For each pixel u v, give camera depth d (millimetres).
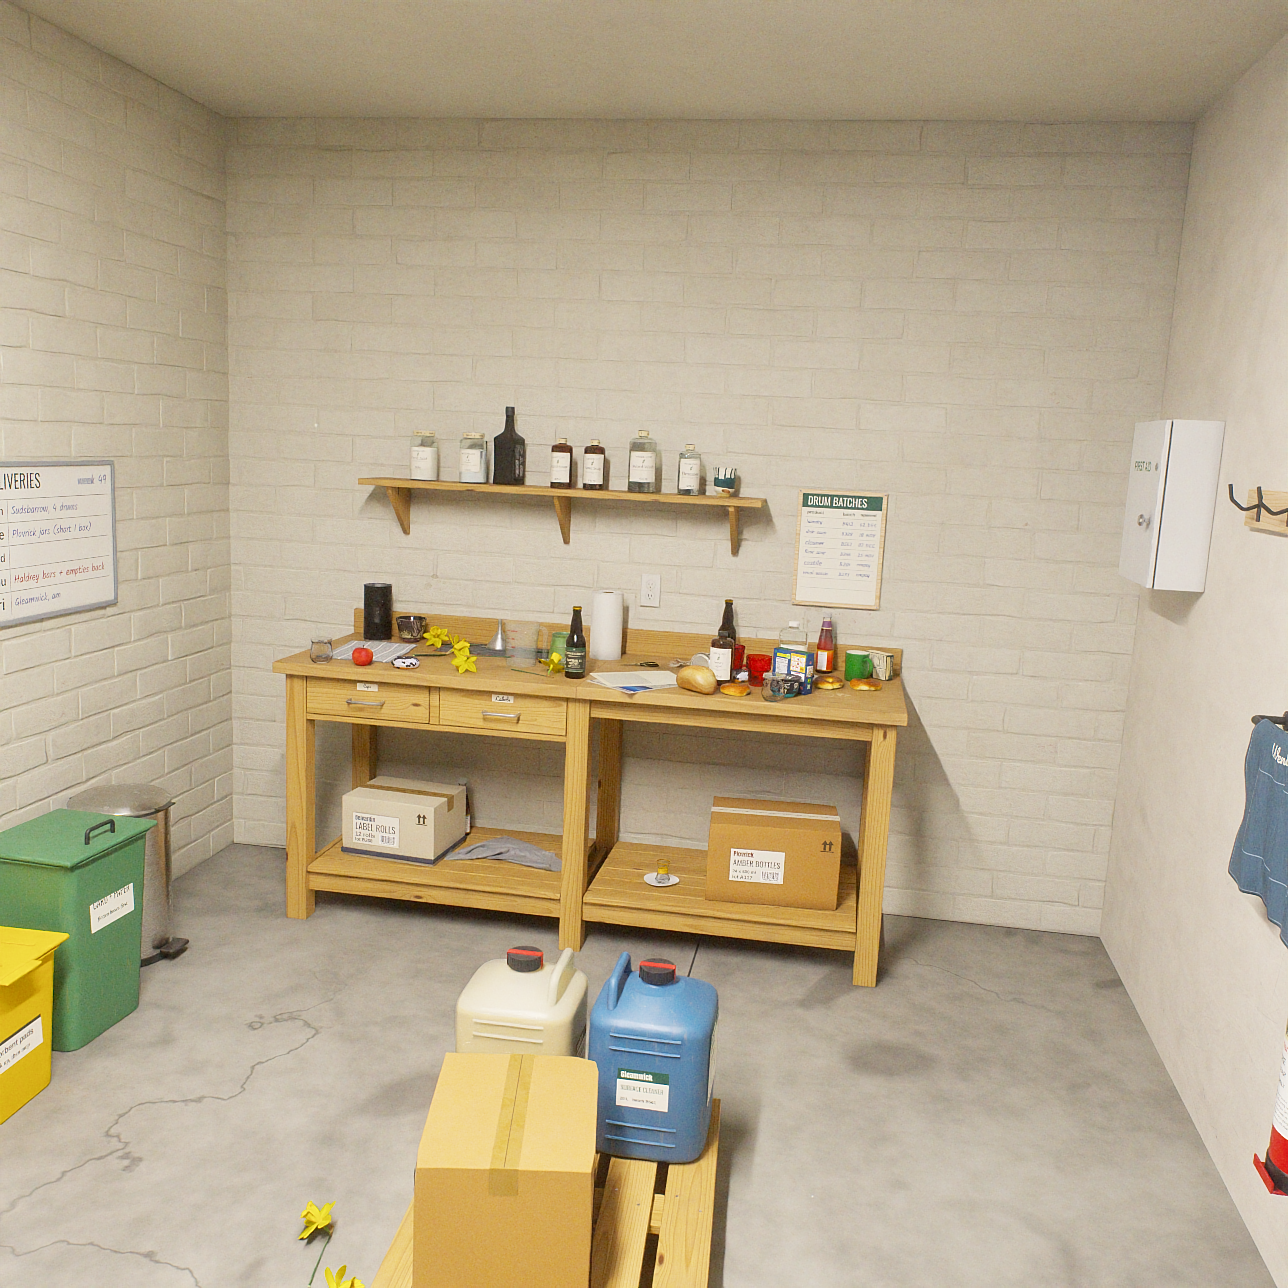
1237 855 2533
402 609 4353
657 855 4169
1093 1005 3592
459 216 4092
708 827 4287
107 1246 2342
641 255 4010
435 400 4213
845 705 3532
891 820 4171
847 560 4043
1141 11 2803
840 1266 2387
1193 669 3263
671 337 4037
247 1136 2725
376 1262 2334
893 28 2995
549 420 4151
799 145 3871
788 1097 3000
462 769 4412
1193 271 3564
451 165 4069
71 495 3486
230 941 3743
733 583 4133
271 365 4291
